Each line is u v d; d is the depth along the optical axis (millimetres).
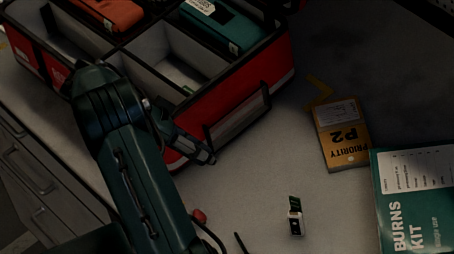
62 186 2455
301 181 2058
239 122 2139
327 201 2021
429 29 2266
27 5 2285
